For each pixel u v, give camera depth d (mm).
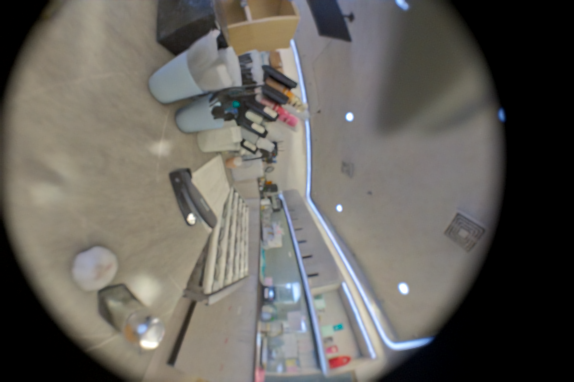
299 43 2230
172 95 190
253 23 381
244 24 383
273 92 545
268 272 1586
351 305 582
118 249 80
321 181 2846
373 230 1034
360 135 1306
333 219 2216
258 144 785
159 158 198
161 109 208
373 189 1121
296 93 2851
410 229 508
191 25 154
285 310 903
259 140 764
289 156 3403
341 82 1412
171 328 359
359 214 1378
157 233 154
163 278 124
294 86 514
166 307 95
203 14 138
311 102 2698
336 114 1797
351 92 1273
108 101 94
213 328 477
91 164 74
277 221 2894
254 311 649
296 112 699
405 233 553
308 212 2486
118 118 113
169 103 234
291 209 2751
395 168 779
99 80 74
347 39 762
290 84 514
